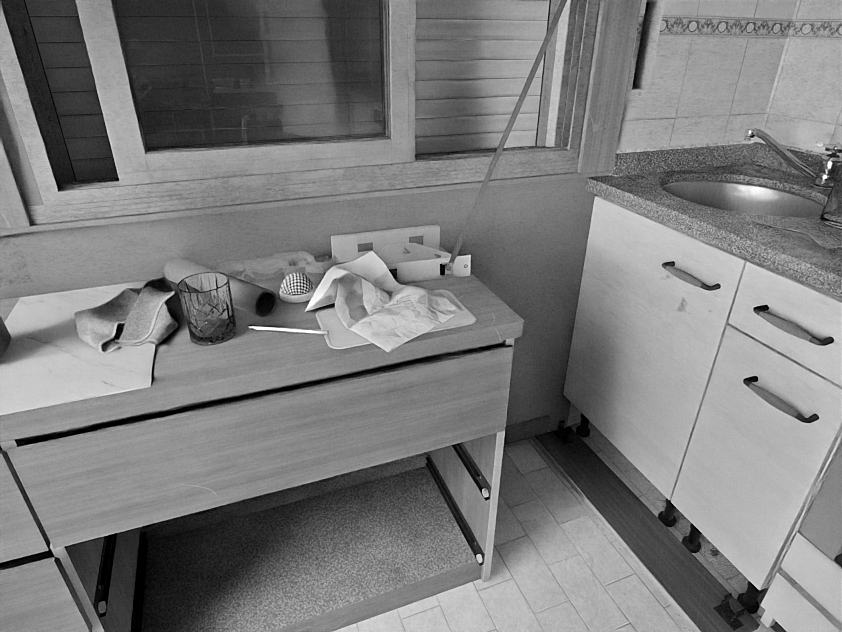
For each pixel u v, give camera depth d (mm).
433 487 1539
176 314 967
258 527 1410
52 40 1016
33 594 842
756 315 1046
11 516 769
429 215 1301
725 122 1508
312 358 842
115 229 1062
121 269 1100
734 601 1263
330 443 924
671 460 1333
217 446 843
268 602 1225
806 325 954
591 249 1498
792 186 1371
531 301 1542
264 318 956
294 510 1461
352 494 1514
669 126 1443
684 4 1296
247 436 855
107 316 906
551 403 1771
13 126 929
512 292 1501
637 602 1278
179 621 1182
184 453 827
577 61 1296
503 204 1363
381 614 1249
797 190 1361
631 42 1276
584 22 1224
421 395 950
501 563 1372
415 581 1276
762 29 1412
